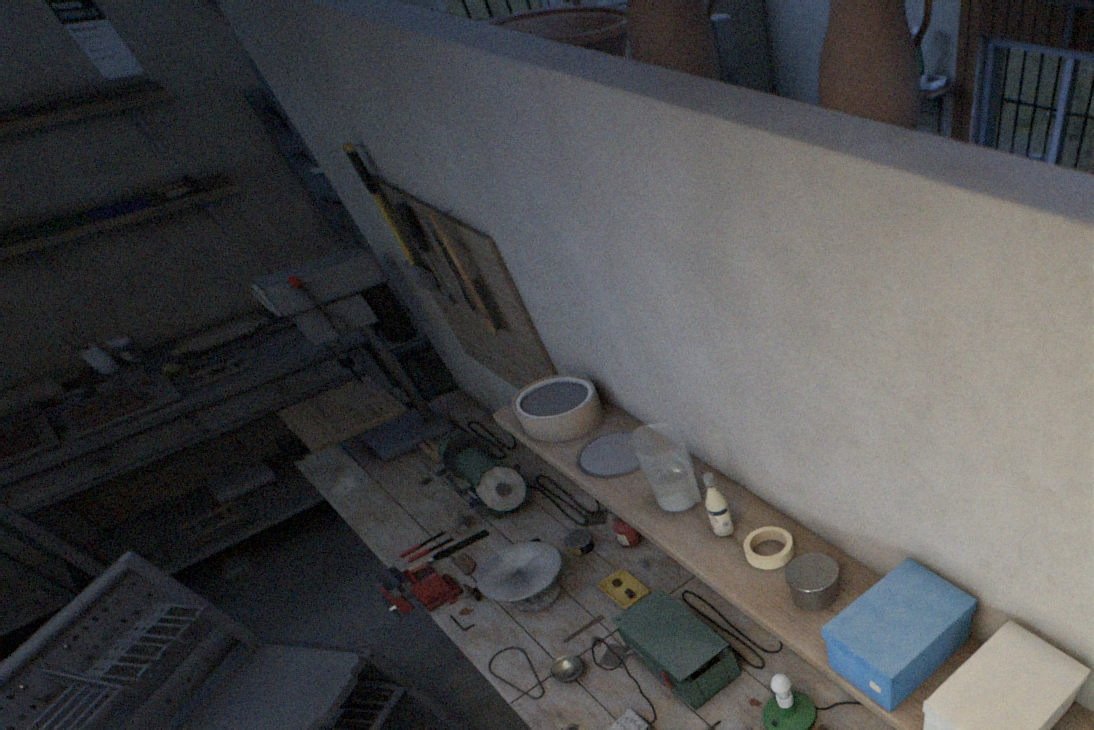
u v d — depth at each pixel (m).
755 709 1.572
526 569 1.726
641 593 1.806
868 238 0.677
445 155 1.244
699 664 1.482
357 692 2.055
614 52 1.278
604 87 0.810
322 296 1.851
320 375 2.869
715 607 1.770
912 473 0.884
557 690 1.623
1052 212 0.537
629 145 0.846
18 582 2.847
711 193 0.798
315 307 1.858
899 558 1.053
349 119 1.465
